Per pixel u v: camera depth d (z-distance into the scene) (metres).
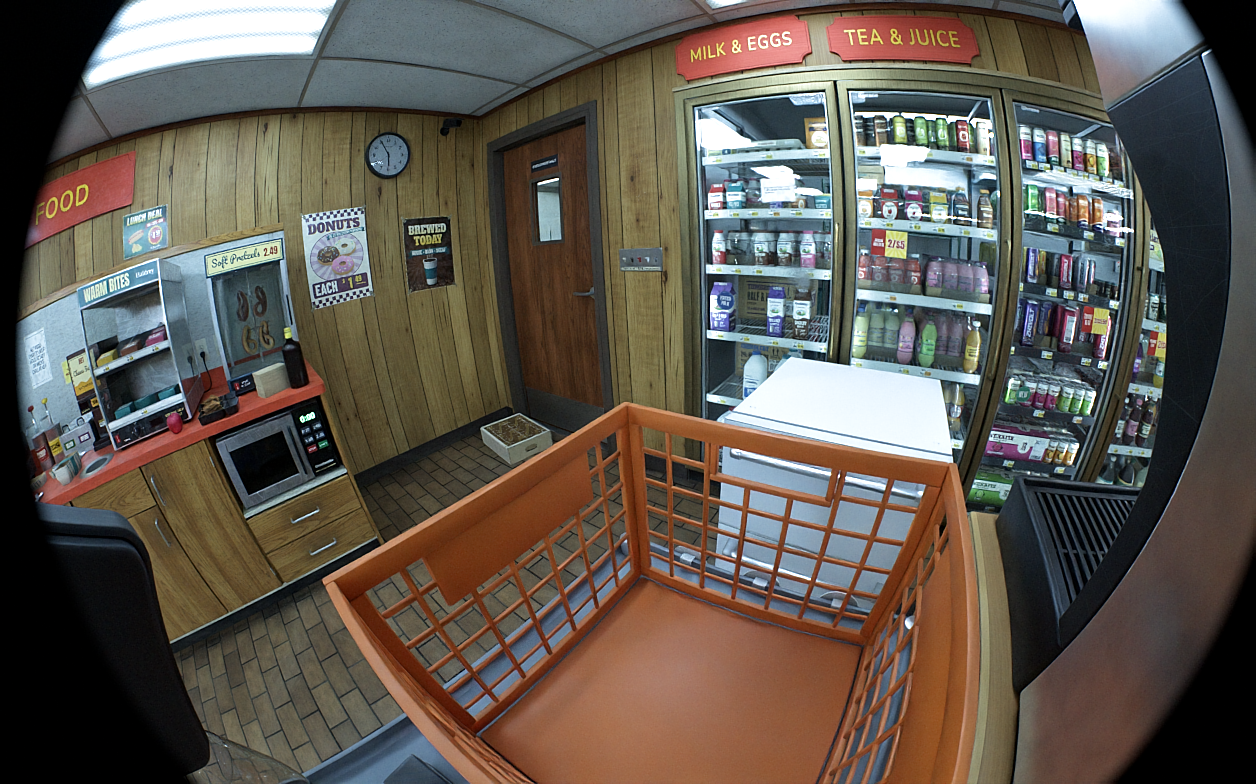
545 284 2.388
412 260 2.085
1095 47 0.076
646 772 0.207
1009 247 0.919
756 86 1.305
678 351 1.893
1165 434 0.071
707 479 0.377
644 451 0.412
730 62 1.317
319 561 1.092
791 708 0.263
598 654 0.353
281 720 0.413
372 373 1.948
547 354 2.555
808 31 1.108
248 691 0.431
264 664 0.587
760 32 1.200
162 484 0.509
